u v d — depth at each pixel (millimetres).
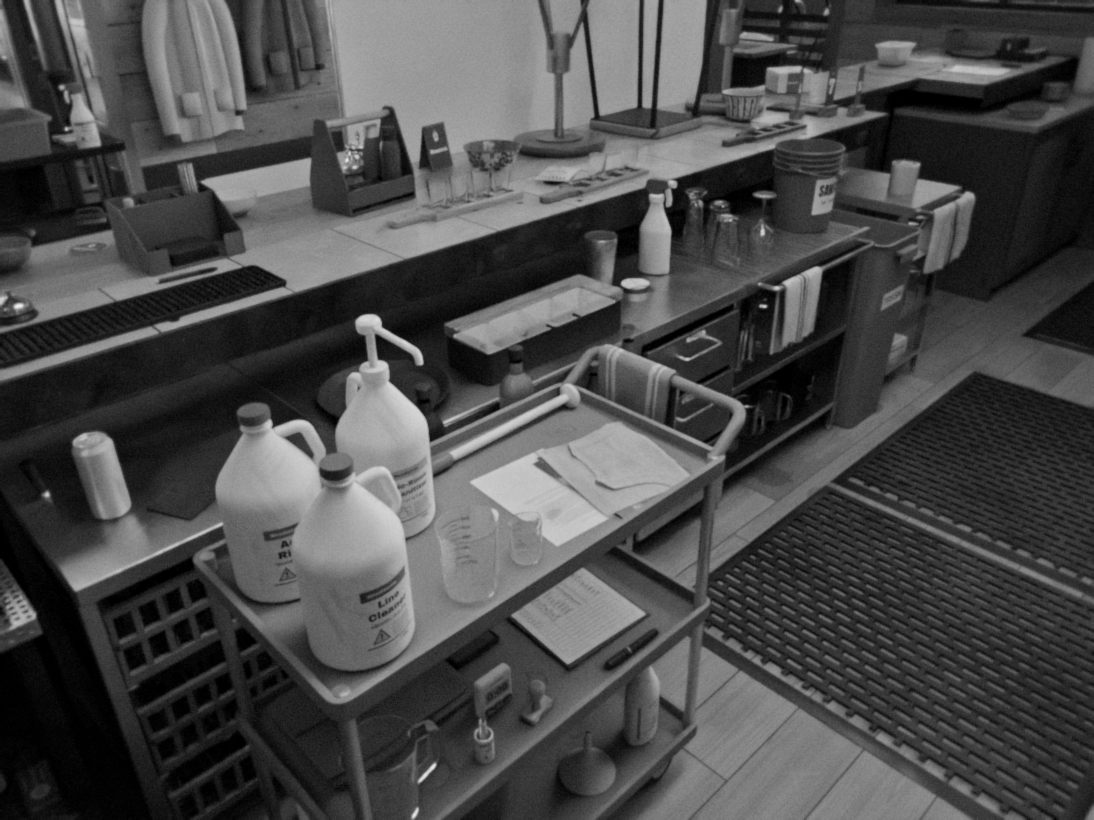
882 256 3036
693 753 2100
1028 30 5017
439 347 2211
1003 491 3011
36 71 4998
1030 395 3610
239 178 3905
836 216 3397
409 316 2388
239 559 1304
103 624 1498
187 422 1896
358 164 2517
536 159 2980
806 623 2464
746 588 2597
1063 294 4582
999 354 3971
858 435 3372
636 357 1825
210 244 2128
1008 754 2070
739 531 2856
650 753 1940
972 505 2959
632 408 1856
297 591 1331
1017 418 3444
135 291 1956
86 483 1542
